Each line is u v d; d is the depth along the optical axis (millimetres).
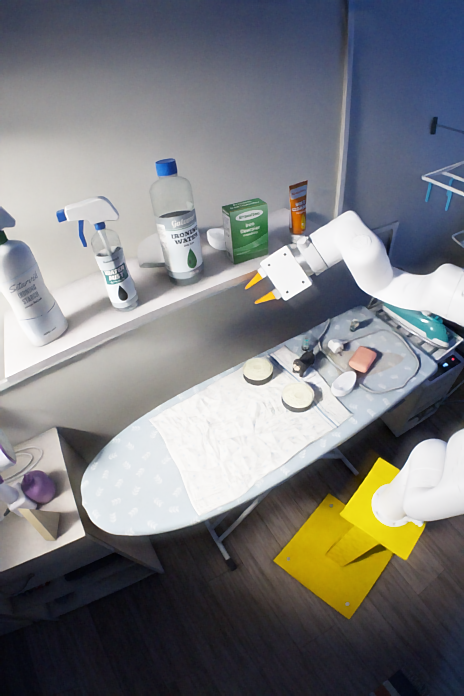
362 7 581
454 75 852
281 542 1437
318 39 609
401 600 1167
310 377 970
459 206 1401
